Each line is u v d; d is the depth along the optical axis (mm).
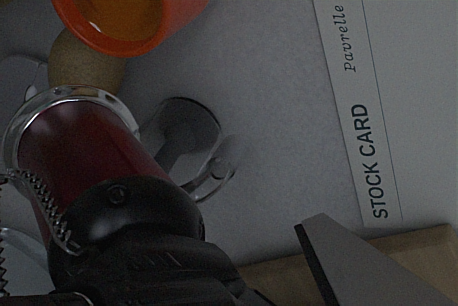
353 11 294
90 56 314
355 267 121
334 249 127
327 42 308
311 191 368
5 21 371
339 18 299
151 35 278
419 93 308
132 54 276
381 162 339
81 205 150
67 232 138
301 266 386
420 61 298
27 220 478
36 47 374
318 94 328
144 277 122
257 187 381
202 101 356
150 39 271
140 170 163
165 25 262
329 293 121
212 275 132
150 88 364
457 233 351
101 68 319
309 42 313
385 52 301
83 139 182
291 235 395
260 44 322
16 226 488
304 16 305
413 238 351
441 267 346
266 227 398
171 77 354
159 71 354
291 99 336
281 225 393
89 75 317
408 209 351
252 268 414
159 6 272
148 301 115
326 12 299
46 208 153
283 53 321
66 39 314
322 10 299
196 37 333
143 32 282
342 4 294
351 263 122
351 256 124
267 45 321
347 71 314
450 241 336
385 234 369
